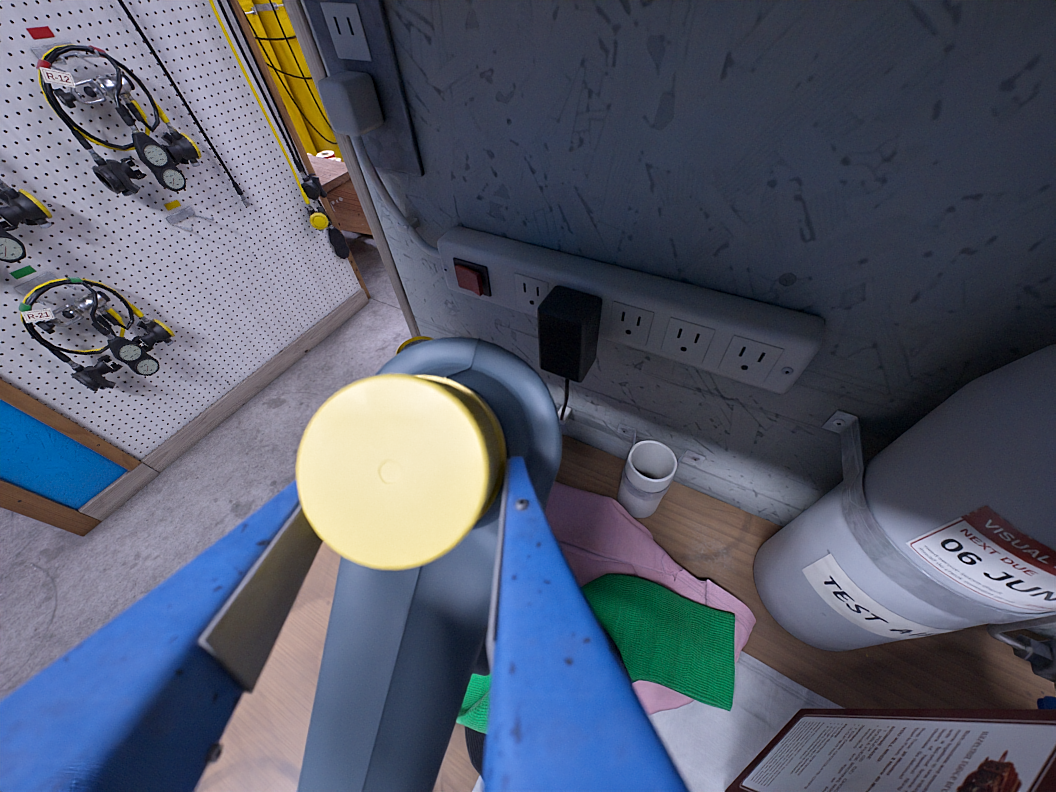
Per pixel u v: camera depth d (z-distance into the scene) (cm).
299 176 166.4
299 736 35.3
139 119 113.4
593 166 27.0
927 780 18.7
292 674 38.2
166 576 132.2
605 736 5.3
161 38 118.4
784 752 30.3
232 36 132.1
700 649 36.9
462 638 13.2
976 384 21.4
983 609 22.6
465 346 15.2
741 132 21.8
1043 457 17.4
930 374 26.1
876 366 27.4
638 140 24.5
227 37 127.5
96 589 130.7
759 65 19.6
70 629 123.5
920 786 18.7
